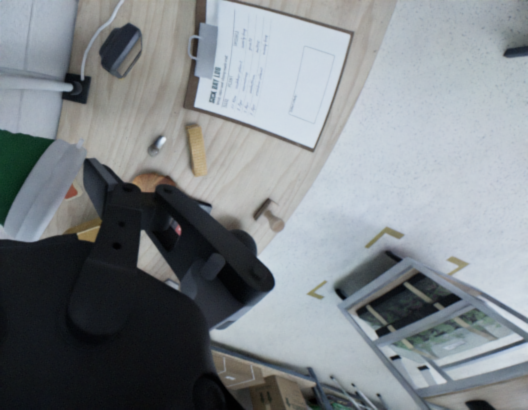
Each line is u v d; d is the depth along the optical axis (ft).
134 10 0.834
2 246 0.179
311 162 0.407
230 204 0.813
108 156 1.251
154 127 1.016
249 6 0.424
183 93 0.851
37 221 0.315
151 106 0.988
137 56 0.827
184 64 0.792
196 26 0.662
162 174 1.063
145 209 0.225
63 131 1.390
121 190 0.240
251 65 0.540
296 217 1.579
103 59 0.684
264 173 0.634
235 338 2.554
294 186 0.500
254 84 0.561
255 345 2.075
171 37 0.779
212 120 0.789
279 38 0.380
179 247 0.171
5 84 0.580
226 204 0.831
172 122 0.941
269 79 0.493
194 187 0.951
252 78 0.559
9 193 0.349
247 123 0.649
